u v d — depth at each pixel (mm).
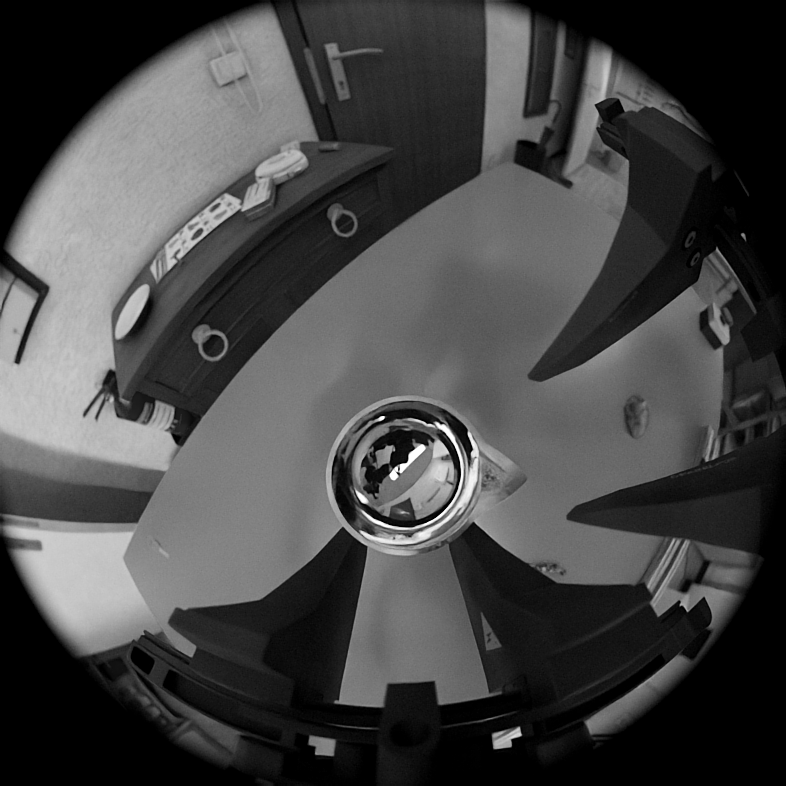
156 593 248
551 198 391
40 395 226
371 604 234
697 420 220
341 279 368
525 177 422
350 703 178
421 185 888
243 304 403
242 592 248
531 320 310
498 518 248
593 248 338
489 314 320
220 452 311
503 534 241
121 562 405
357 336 334
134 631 406
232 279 345
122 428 538
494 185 414
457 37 260
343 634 61
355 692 186
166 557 270
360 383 314
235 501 289
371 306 345
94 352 361
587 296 51
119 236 277
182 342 341
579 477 245
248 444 309
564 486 245
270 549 265
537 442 266
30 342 163
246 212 304
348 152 364
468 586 70
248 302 409
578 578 205
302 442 301
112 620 304
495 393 289
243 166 405
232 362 457
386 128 556
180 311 289
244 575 256
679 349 260
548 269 332
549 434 266
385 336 328
